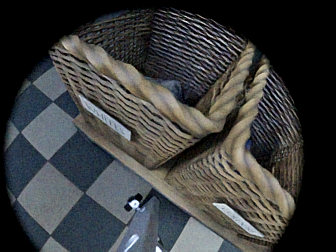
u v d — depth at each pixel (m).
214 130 0.123
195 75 0.400
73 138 0.527
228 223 0.320
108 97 0.178
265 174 0.121
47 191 0.454
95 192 0.491
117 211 0.489
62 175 0.481
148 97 0.121
